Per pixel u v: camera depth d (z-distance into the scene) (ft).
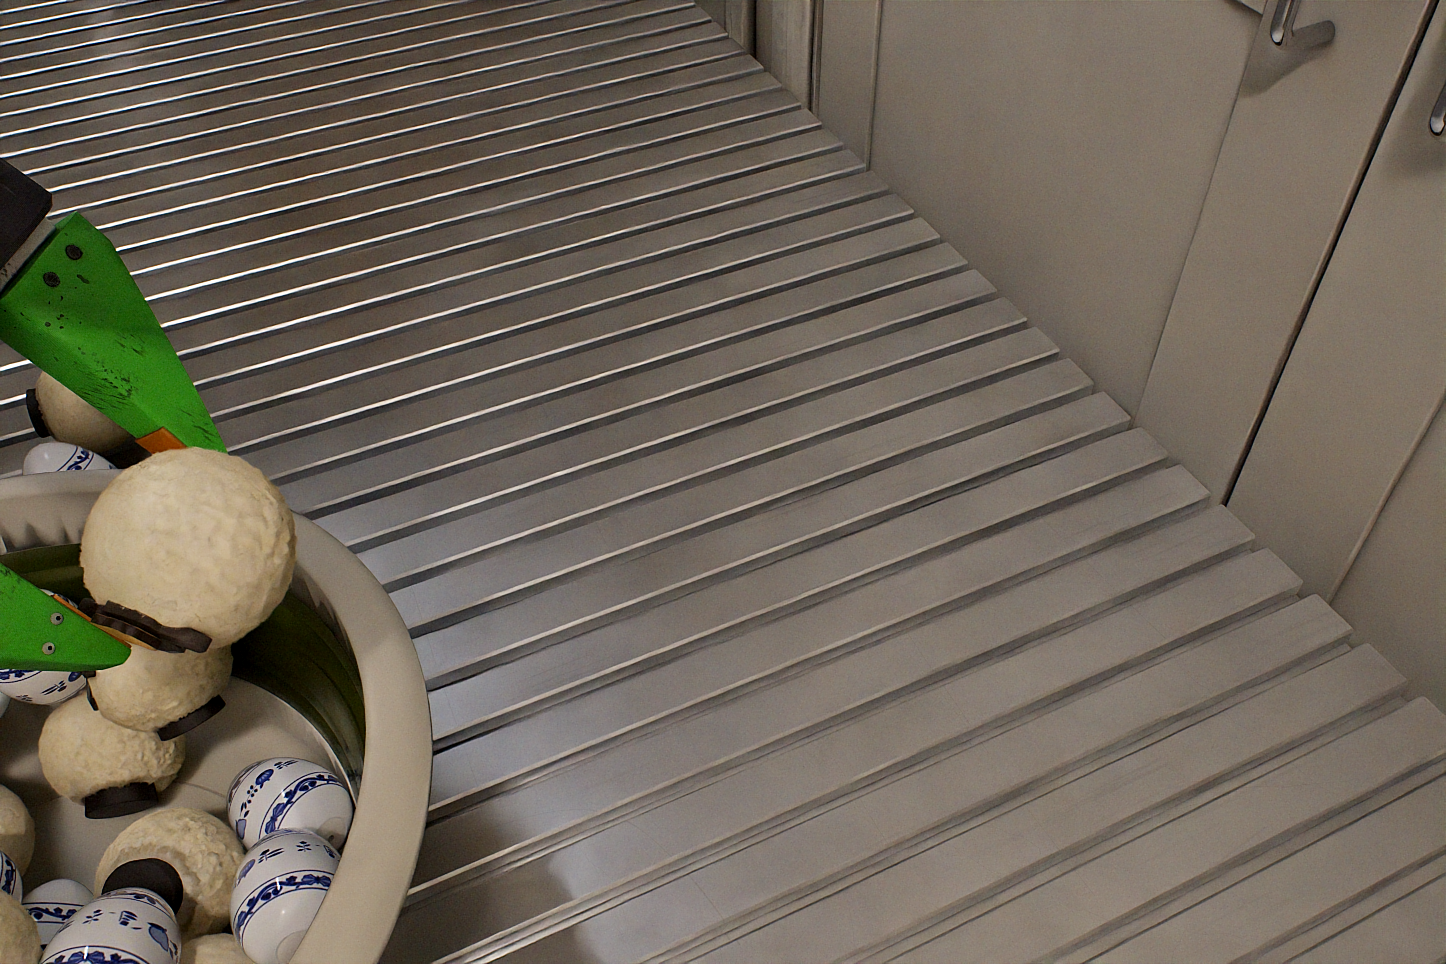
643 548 2.241
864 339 2.670
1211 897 1.739
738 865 1.784
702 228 2.942
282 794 1.693
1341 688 1.984
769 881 1.766
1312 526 2.516
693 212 2.997
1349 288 2.234
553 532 2.285
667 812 1.846
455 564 2.227
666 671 2.029
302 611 1.705
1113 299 2.907
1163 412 2.841
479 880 1.816
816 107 3.974
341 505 2.332
